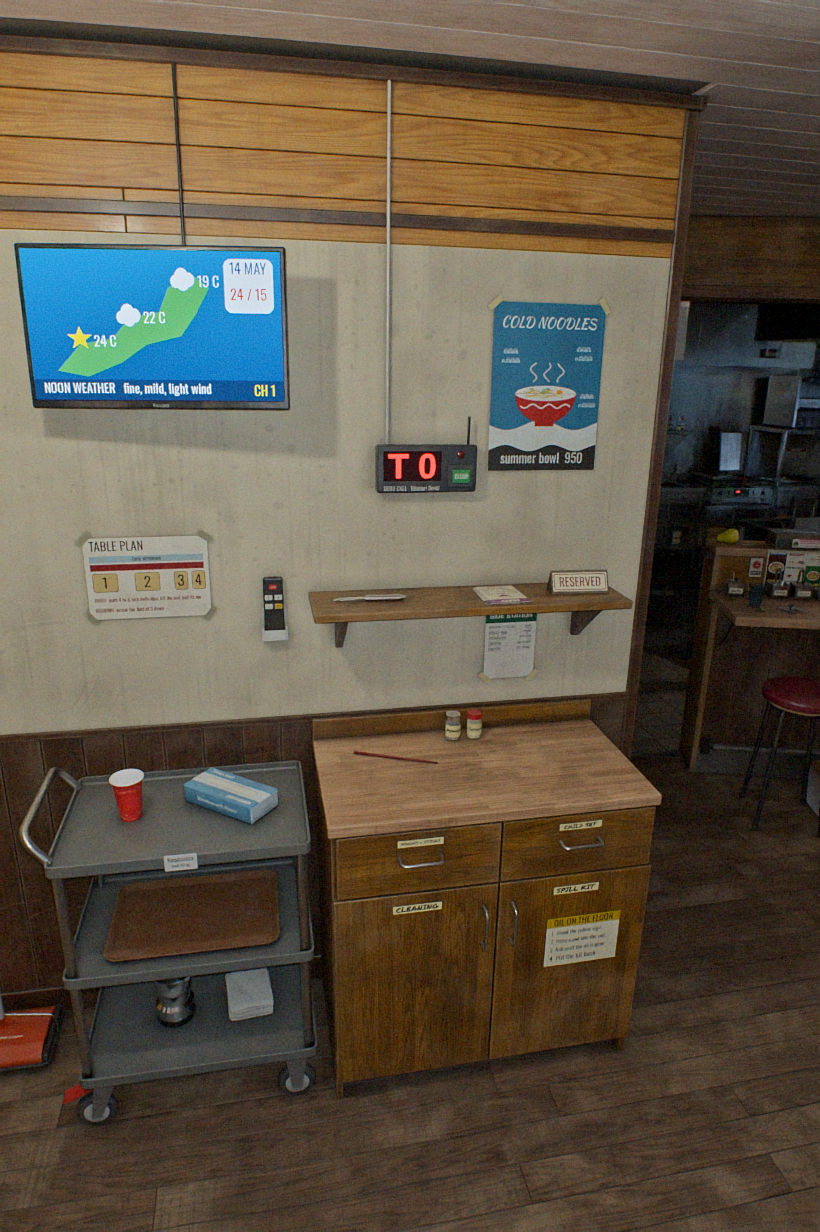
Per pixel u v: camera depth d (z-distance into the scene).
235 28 1.519
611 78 1.782
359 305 1.854
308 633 2.079
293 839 1.804
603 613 2.238
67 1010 2.277
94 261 1.584
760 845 3.147
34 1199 1.748
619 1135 1.930
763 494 7.493
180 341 1.642
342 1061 1.960
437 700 2.216
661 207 1.924
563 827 1.873
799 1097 2.035
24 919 2.167
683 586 6.953
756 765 3.682
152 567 1.939
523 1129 1.944
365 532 2.026
